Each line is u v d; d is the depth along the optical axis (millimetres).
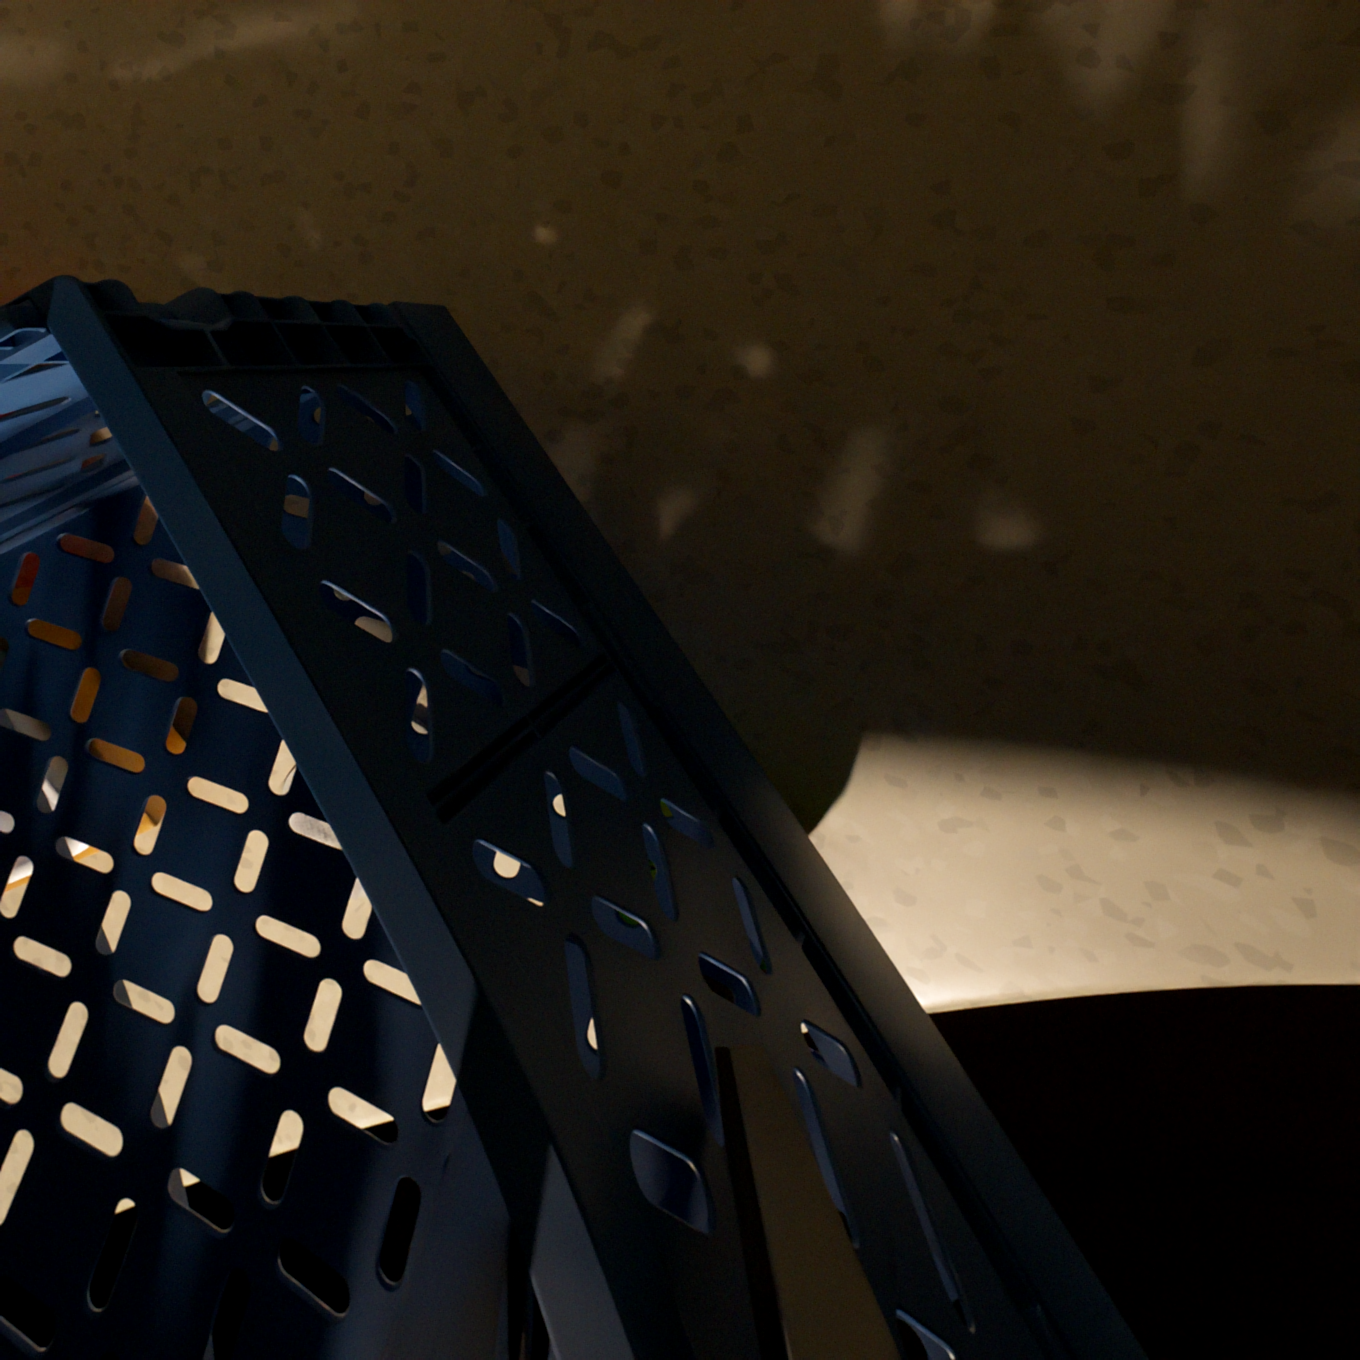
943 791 295
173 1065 433
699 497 302
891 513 282
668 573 311
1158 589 263
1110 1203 1315
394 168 314
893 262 268
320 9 311
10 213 372
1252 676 260
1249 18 231
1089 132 246
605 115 286
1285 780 264
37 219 368
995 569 276
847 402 280
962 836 296
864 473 283
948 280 264
